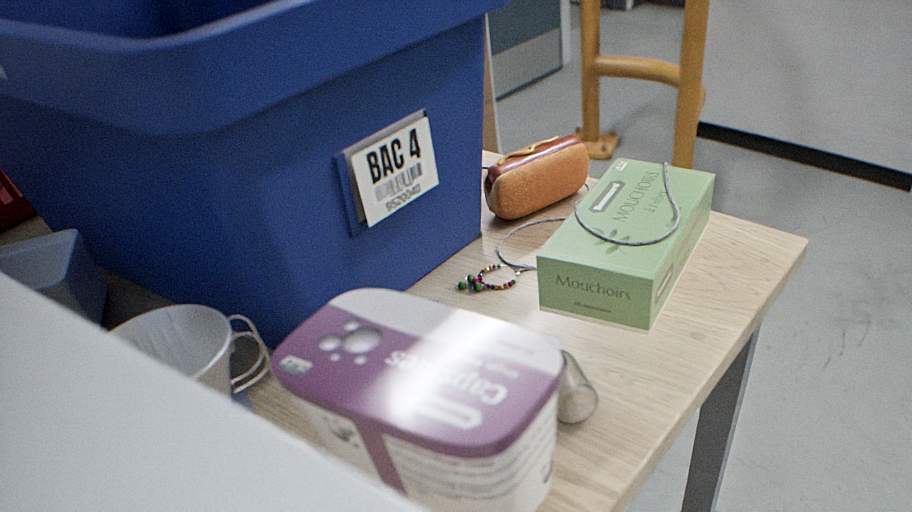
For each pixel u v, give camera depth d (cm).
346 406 38.4
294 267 51.6
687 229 62.9
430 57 52.4
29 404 26.8
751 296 64.4
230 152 41.9
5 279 33.4
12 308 31.6
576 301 60.8
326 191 50.5
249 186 44.4
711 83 274.0
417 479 42.0
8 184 76.4
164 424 25.7
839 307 212.2
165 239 54.4
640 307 58.5
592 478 50.0
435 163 59.2
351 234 54.9
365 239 57.0
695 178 67.6
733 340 60.1
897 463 169.1
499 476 39.6
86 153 50.0
